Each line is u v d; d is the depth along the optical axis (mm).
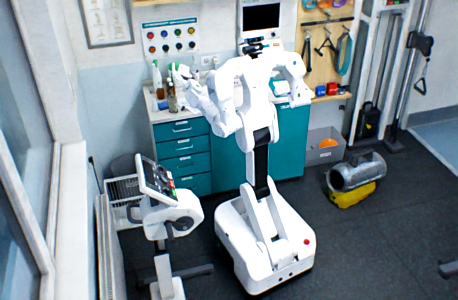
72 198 2304
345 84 3920
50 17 2269
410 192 3649
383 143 4165
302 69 2431
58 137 2637
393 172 3860
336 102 4009
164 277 2504
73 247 2036
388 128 4390
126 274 3005
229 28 3295
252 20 3228
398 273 2993
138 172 2067
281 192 3662
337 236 3266
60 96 2526
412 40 3544
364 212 3466
